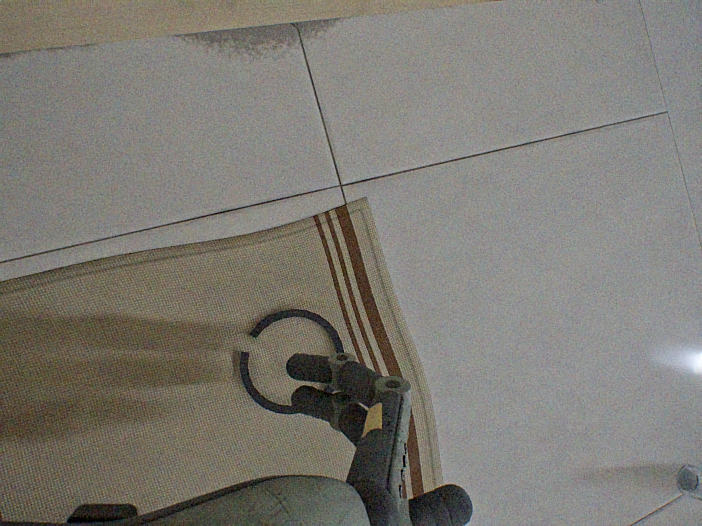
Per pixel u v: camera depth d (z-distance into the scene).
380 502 0.096
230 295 0.214
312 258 0.227
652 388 0.289
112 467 0.196
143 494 0.199
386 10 0.245
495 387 0.255
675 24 0.312
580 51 0.286
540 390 0.264
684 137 0.309
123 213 0.203
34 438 0.188
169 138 0.210
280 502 0.082
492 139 0.263
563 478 0.266
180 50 0.214
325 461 0.224
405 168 0.246
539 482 0.261
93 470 0.194
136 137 0.206
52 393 0.191
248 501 0.081
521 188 0.267
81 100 0.200
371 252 0.236
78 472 0.192
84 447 0.193
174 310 0.207
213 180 0.215
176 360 0.206
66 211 0.196
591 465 0.272
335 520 0.085
